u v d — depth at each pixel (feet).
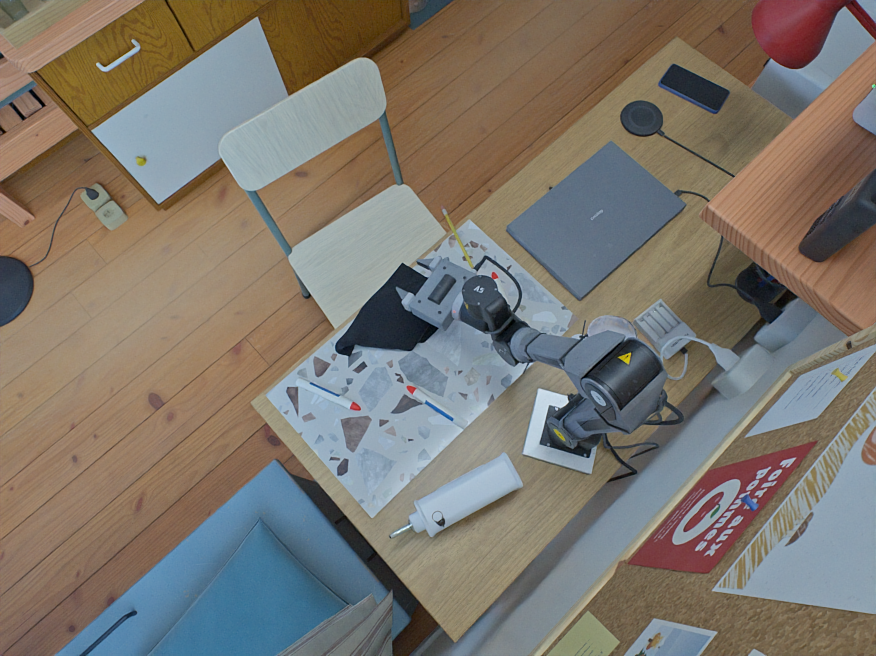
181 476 5.966
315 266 5.048
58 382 6.311
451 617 3.302
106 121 5.430
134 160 5.960
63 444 6.093
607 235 3.967
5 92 5.785
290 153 4.254
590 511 3.993
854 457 1.324
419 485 3.537
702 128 4.318
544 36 7.700
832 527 1.157
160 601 4.112
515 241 4.050
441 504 3.132
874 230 2.287
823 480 1.359
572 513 3.469
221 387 6.258
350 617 2.514
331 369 3.770
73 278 6.704
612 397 2.210
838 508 1.198
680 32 7.680
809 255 2.227
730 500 1.756
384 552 3.419
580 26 7.742
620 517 3.060
